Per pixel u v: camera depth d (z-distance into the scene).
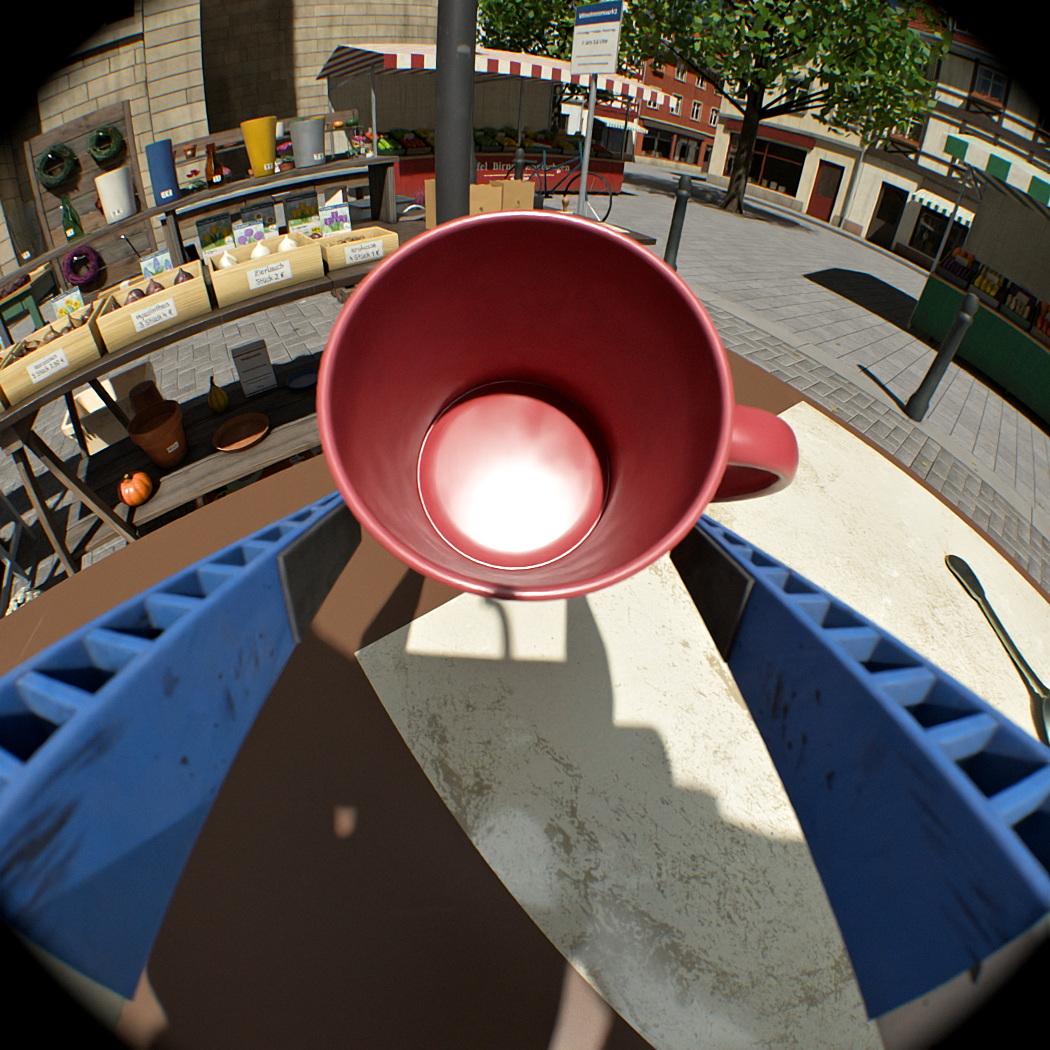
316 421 1.314
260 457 1.188
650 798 0.163
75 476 0.785
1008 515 1.740
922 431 2.206
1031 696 0.182
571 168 6.698
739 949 0.118
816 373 2.498
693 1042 0.092
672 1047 0.091
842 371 2.605
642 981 0.112
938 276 3.337
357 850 0.142
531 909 0.132
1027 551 1.553
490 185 1.059
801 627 0.054
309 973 0.105
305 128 0.963
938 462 1.983
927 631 0.221
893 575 0.252
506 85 6.792
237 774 0.154
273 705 0.178
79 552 0.900
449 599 0.225
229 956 0.101
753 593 0.068
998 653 0.208
